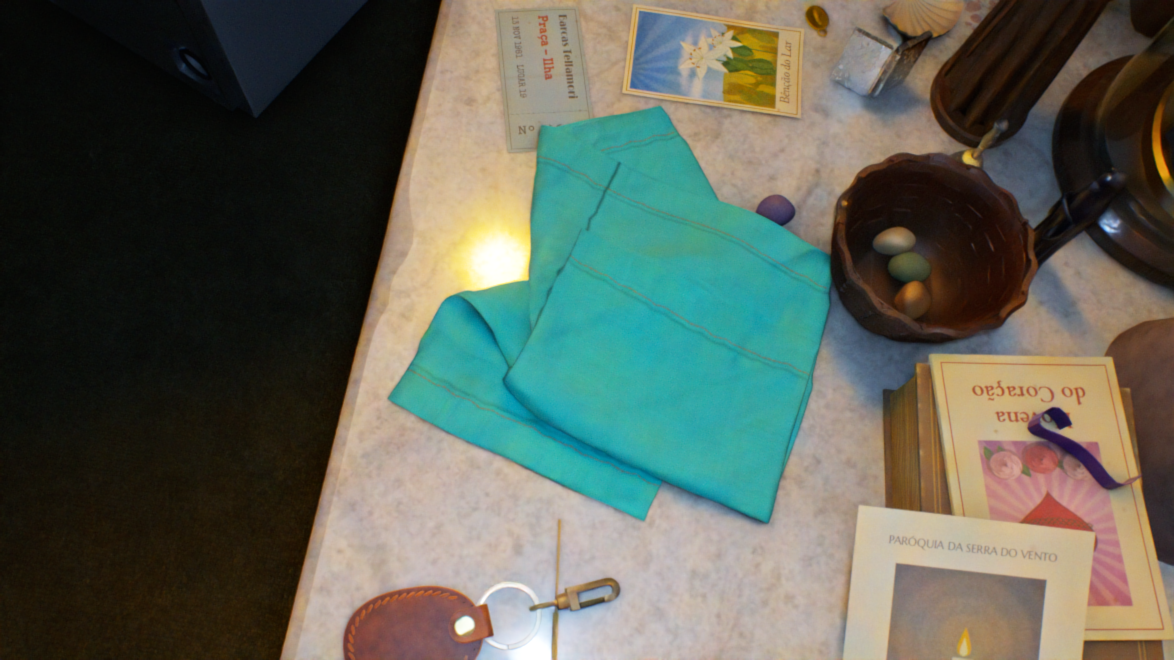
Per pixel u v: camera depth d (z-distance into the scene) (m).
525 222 0.482
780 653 0.412
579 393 0.430
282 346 1.290
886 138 0.519
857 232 0.477
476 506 0.426
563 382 0.429
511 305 0.450
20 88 1.407
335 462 0.428
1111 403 0.420
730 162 0.505
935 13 0.552
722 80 0.524
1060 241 0.459
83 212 1.340
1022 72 0.472
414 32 1.503
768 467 0.435
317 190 1.383
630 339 0.449
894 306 0.477
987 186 0.447
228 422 1.244
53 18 1.458
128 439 1.225
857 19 0.549
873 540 0.368
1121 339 0.476
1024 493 0.401
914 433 0.424
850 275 0.422
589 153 0.488
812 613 0.420
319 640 0.399
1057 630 0.370
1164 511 0.419
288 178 1.387
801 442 0.449
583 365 0.435
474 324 0.456
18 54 1.428
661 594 0.418
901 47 0.490
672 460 0.428
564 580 0.416
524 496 0.429
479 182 0.488
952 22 0.545
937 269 0.484
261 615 1.158
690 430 0.440
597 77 0.519
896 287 0.481
